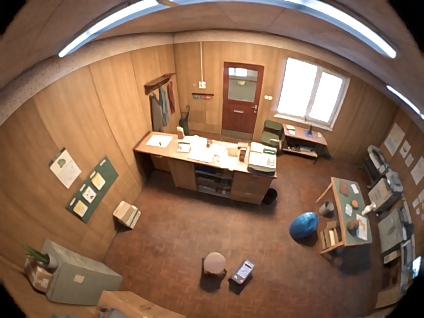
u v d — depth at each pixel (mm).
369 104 1961
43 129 818
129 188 2485
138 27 1187
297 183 2906
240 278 1494
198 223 2400
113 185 2063
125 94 1937
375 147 2414
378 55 372
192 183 2623
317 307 1013
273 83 2790
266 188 2158
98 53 1180
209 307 1373
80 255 1234
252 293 1492
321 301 1071
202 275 1757
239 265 1799
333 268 1450
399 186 1280
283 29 1322
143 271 1742
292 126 3176
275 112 3254
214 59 2794
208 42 2536
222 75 3006
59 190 1096
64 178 1165
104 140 1756
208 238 2202
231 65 2797
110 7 369
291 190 2789
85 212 1489
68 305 462
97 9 319
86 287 860
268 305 1299
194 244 2129
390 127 1829
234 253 1999
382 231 1358
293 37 1834
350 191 1770
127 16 484
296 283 1472
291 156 3530
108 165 1892
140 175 2791
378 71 843
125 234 2180
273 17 838
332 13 226
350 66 1702
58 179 1083
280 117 3257
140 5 404
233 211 2548
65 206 1174
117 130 1973
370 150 2502
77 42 566
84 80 1168
